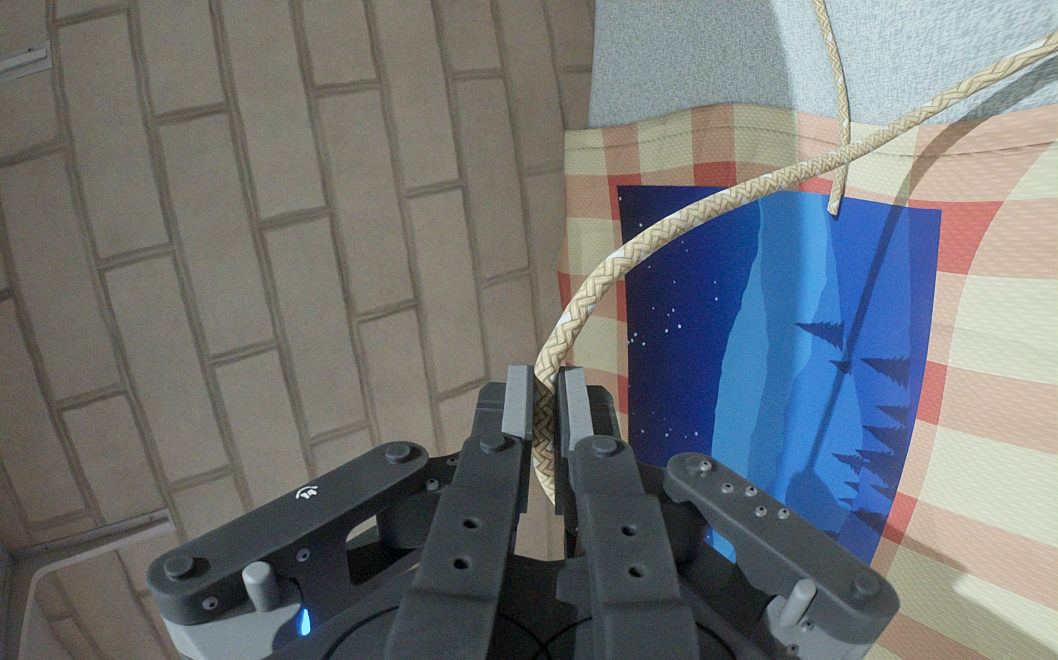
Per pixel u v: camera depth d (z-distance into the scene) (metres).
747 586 0.081
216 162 0.503
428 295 0.616
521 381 0.143
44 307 0.468
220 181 0.508
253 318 0.547
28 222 0.448
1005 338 0.138
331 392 0.595
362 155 0.555
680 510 0.098
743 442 0.293
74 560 0.496
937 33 0.135
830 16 0.163
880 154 0.166
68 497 0.508
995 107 0.129
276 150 0.522
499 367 0.673
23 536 0.494
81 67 0.436
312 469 0.605
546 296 0.679
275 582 0.089
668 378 0.344
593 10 0.627
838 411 0.226
